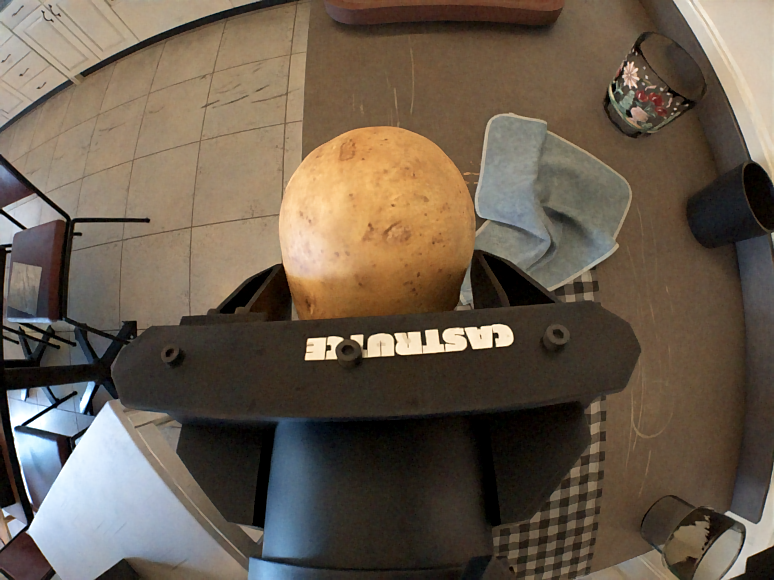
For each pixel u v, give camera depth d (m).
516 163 0.317
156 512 0.282
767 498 0.214
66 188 1.341
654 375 0.304
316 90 0.349
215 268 1.257
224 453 0.082
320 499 0.061
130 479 0.287
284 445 0.074
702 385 0.299
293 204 0.105
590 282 0.316
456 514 0.061
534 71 0.346
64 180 1.349
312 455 0.068
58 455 0.736
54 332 1.248
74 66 1.254
